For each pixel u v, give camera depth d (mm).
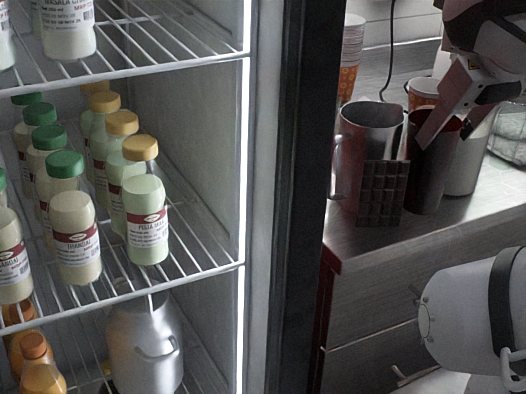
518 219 1157
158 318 958
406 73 1598
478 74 842
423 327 601
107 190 909
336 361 1113
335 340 1081
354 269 986
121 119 807
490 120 1284
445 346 576
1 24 602
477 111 979
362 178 988
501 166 1220
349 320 1071
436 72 1438
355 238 1012
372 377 1192
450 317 569
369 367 1170
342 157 1034
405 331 1166
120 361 979
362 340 1117
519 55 691
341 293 1025
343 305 1043
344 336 1087
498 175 1191
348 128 998
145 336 955
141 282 940
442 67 1413
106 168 835
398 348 1184
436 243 1051
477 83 841
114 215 862
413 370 1249
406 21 1529
